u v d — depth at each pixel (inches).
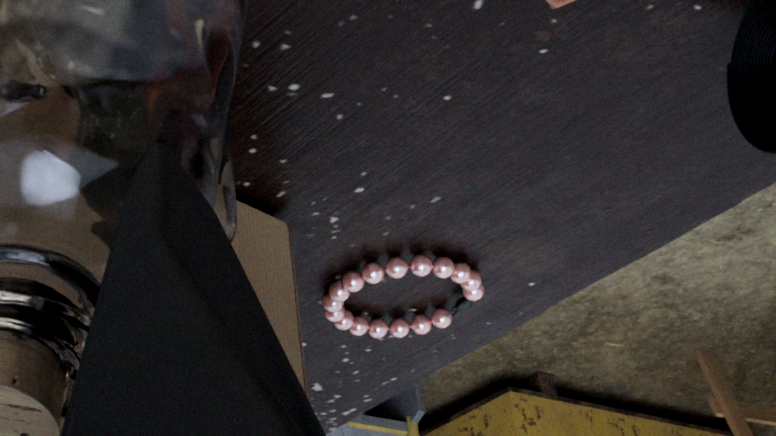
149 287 4.73
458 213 20.39
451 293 22.89
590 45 16.88
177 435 3.76
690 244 151.02
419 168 19.06
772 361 187.57
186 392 3.94
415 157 18.78
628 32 16.73
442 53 16.65
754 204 144.20
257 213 19.14
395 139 18.29
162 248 4.98
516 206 20.42
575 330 169.01
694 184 20.49
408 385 26.44
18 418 5.41
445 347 24.96
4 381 5.31
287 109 17.32
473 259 21.84
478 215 20.52
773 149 15.79
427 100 17.54
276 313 18.59
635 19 16.51
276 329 18.45
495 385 182.65
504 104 17.85
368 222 20.29
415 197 19.79
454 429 180.60
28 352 5.51
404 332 23.29
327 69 16.65
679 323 171.16
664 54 17.26
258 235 18.96
